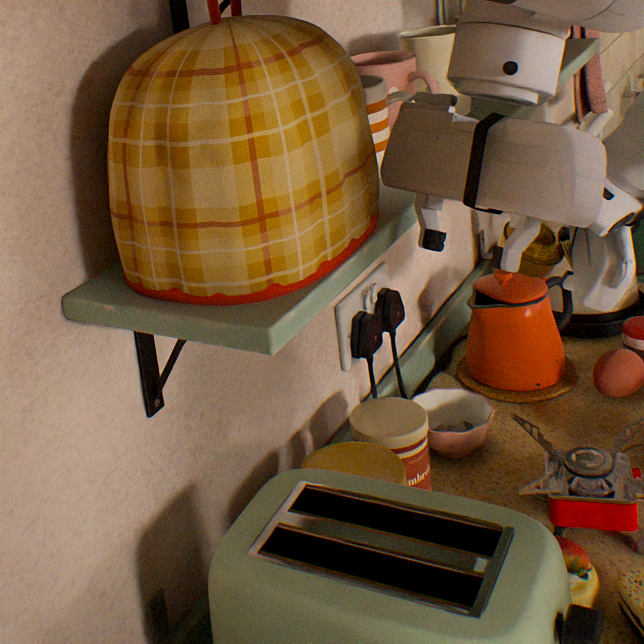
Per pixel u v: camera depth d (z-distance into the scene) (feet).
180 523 3.043
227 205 2.302
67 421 2.607
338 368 3.958
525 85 2.525
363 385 4.158
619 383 4.131
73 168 2.622
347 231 2.541
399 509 2.710
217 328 2.294
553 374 4.335
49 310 2.547
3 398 2.412
